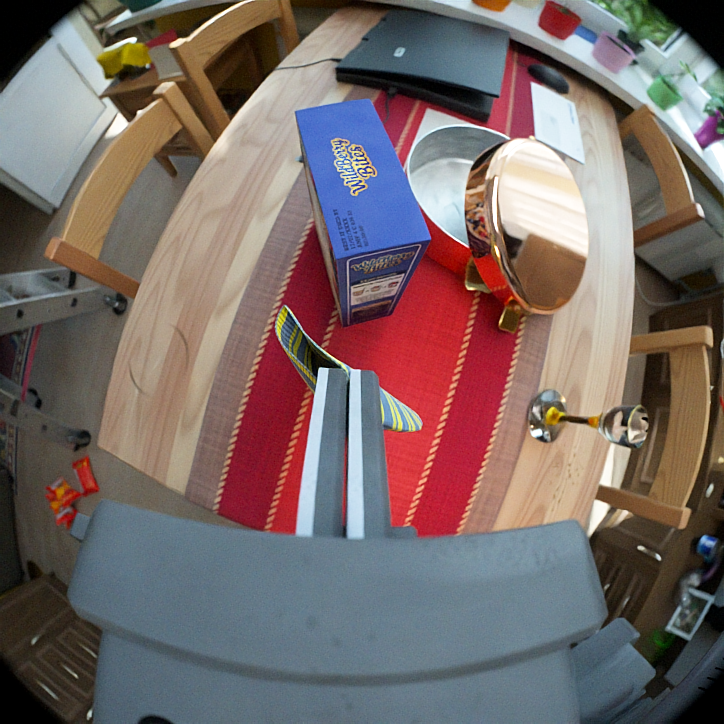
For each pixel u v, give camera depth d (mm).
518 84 433
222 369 372
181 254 379
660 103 369
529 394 389
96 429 1061
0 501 848
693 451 318
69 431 944
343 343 382
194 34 313
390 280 250
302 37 619
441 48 364
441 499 376
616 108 583
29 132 621
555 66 450
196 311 376
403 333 386
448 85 391
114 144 287
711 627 466
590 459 391
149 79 533
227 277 381
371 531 59
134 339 369
